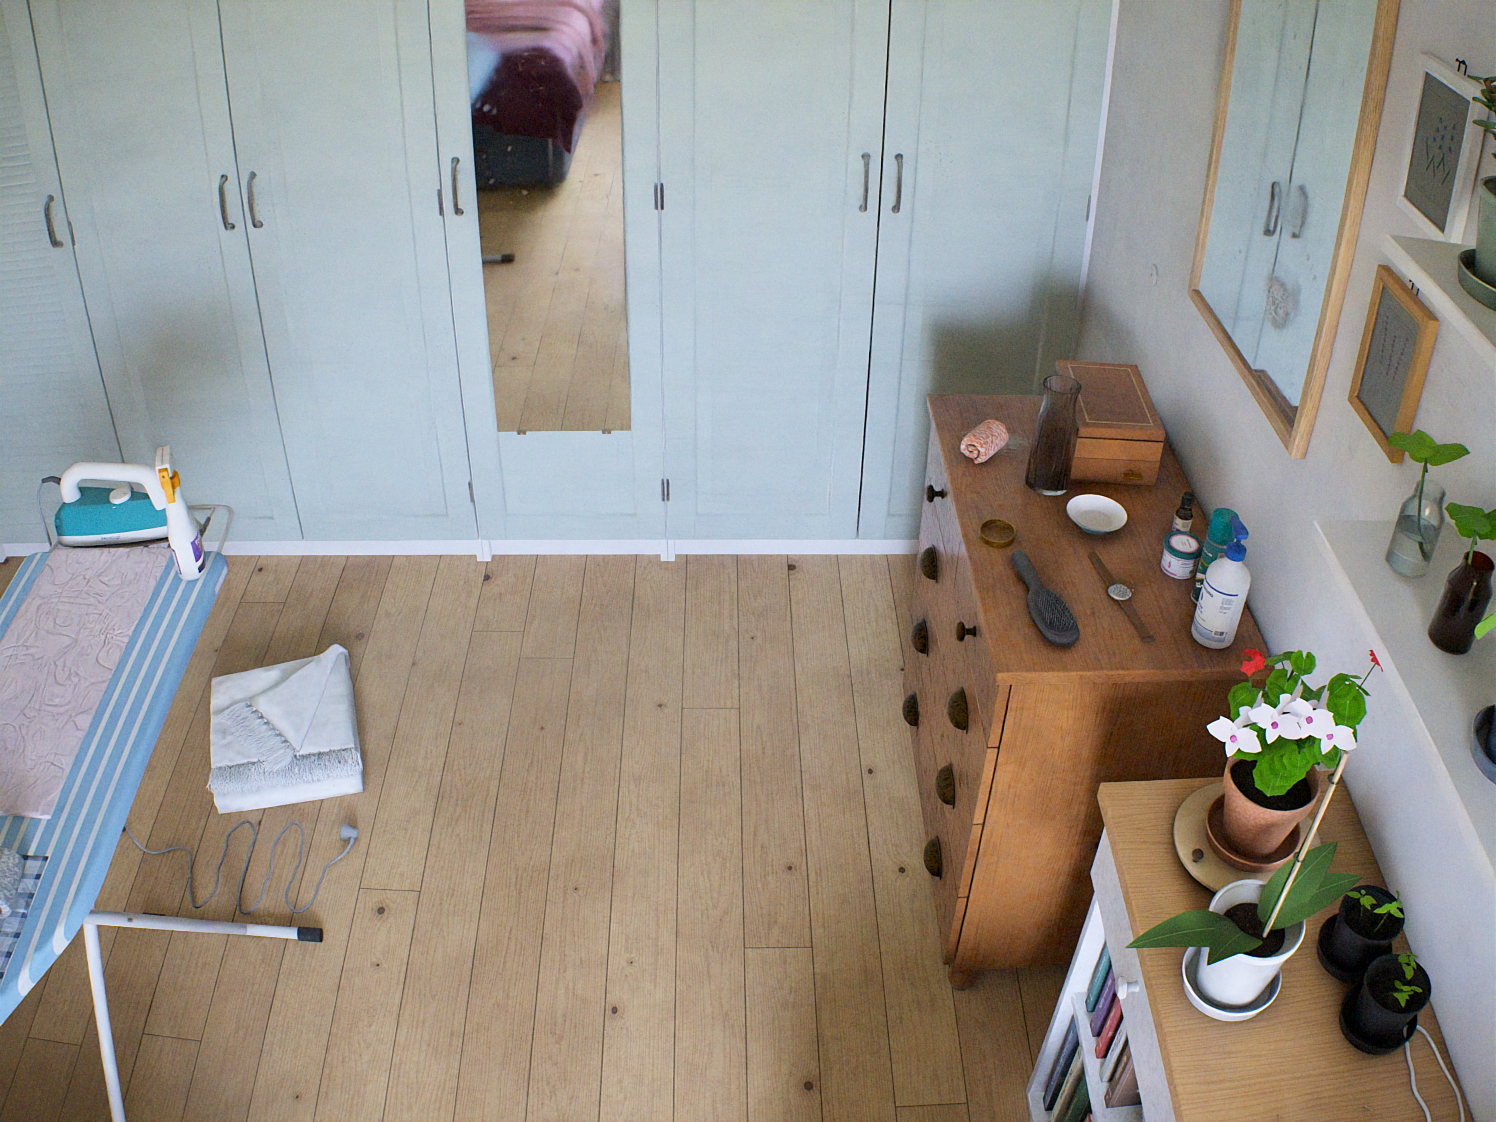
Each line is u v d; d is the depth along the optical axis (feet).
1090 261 9.954
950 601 7.837
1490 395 4.333
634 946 8.376
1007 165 9.427
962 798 7.371
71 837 5.102
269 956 8.115
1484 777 3.581
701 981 8.167
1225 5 6.692
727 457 10.956
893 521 11.389
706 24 8.735
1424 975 4.396
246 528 11.236
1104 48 8.837
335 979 8.015
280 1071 7.400
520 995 8.020
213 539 11.296
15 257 9.463
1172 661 6.412
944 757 8.004
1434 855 4.713
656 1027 7.871
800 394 10.609
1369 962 4.675
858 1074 7.617
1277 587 6.499
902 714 10.177
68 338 9.990
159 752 9.562
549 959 8.262
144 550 6.723
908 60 8.915
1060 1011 6.659
